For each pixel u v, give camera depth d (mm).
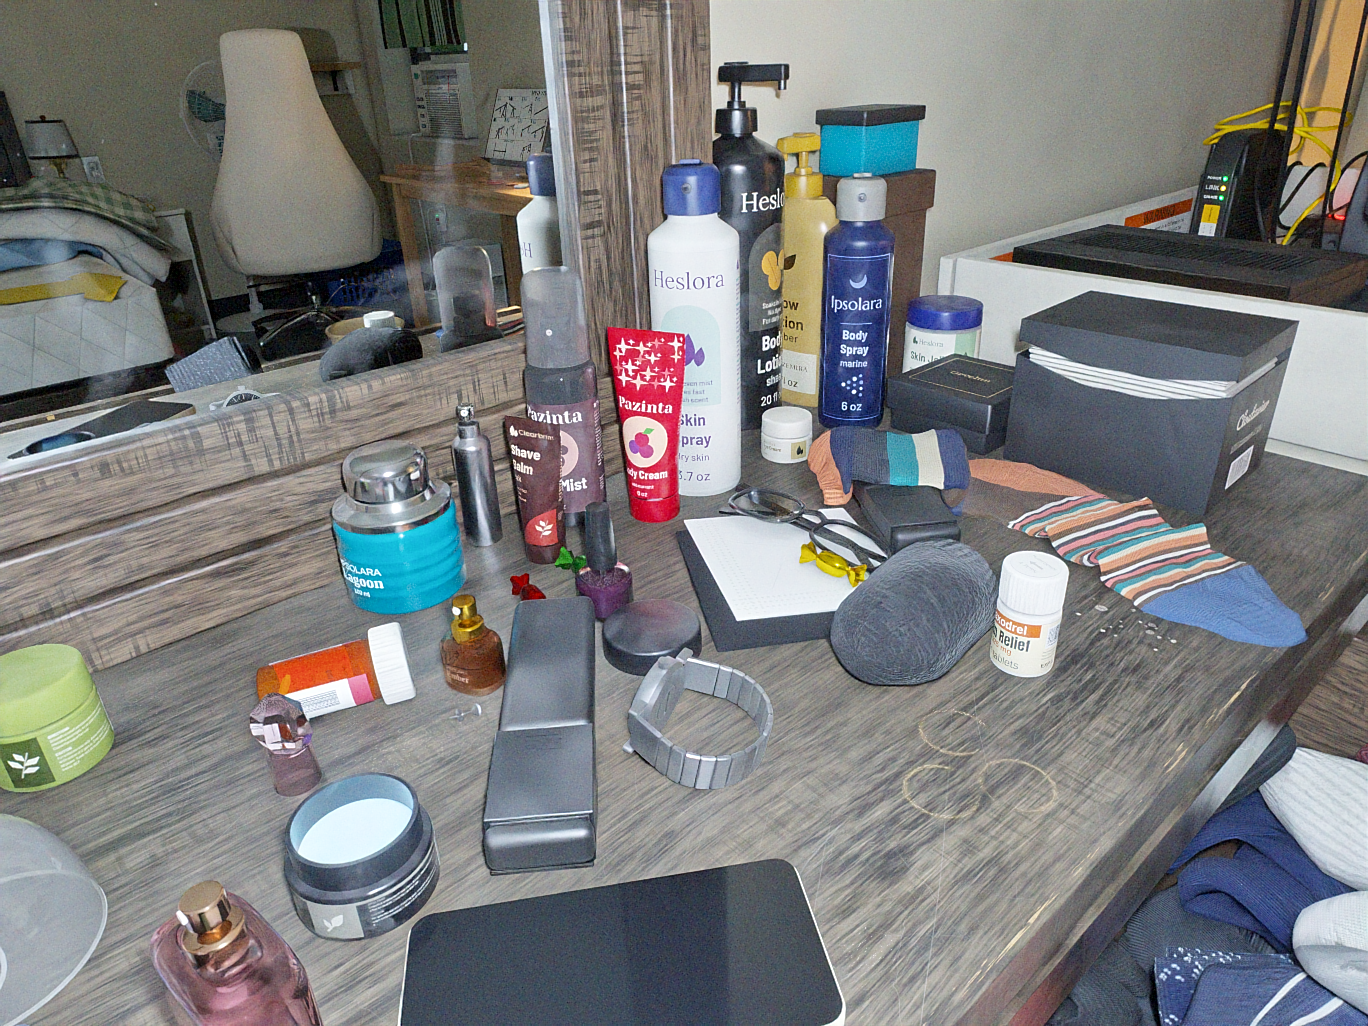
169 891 369
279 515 550
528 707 428
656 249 605
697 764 396
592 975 318
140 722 465
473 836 388
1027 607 452
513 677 449
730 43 750
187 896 257
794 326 804
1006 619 462
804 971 317
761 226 708
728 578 551
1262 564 560
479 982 318
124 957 342
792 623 515
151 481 506
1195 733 428
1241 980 436
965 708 450
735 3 740
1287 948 532
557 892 361
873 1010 312
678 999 309
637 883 353
